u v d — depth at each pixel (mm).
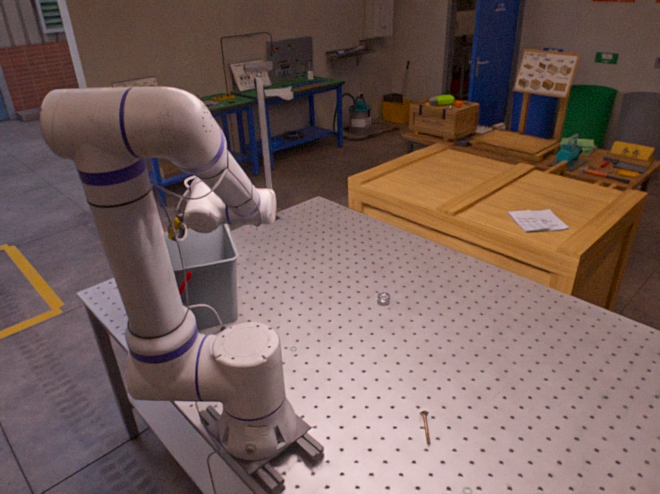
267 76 5585
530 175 2608
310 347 1617
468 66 7464
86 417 2436
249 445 1172
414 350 1589
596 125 5062
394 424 1329
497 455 1232
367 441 1283
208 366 1113
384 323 1716
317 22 5971
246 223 1396
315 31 5994
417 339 1636
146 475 2138
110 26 4370
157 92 805
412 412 1364
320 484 1178
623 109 4819
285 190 4958
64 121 802
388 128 6824
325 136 6574
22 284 3546
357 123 6548
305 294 1887
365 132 6614
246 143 5821
